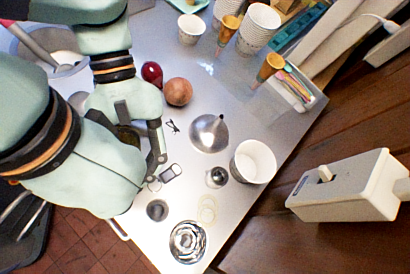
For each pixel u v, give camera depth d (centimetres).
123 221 41.1
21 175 11.6
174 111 53.7
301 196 26.2
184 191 46.2
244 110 59.0
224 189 48.4
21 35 49.9
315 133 56.0
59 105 11.9
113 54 25.9
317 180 26.2
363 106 44.7
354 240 20.6
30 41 51.3
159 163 33.6
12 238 14.2
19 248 14.1
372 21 58.7
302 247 25.6
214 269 41.8
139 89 28.8
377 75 53.2
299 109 62.3
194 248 39.5
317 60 75.1
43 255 106.5
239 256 36.3
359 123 40.7
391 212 18.1
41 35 55.8
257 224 40.7
